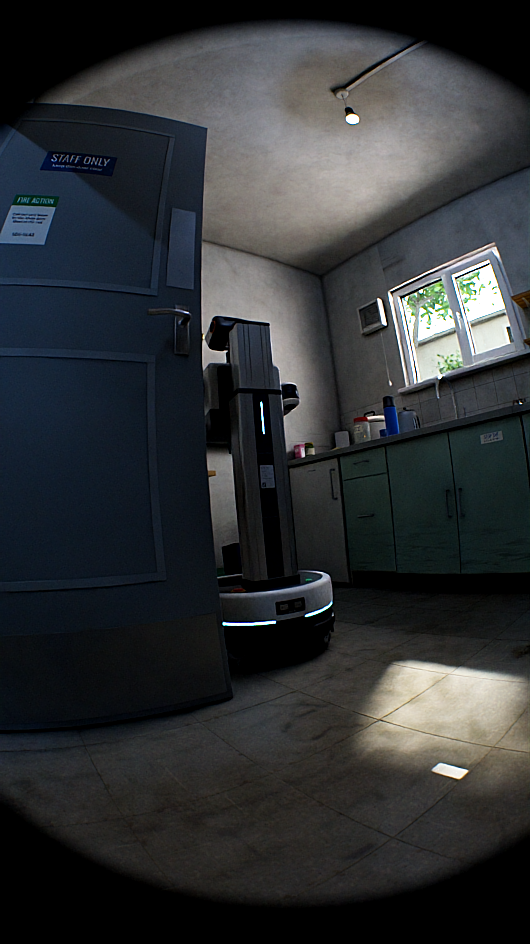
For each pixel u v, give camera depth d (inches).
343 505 101.33
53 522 31.91
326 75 51.63
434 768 21.49
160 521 37.89
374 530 92.48
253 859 13.88
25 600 29.05
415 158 78.16
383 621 64.74
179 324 41.42
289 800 20.28
